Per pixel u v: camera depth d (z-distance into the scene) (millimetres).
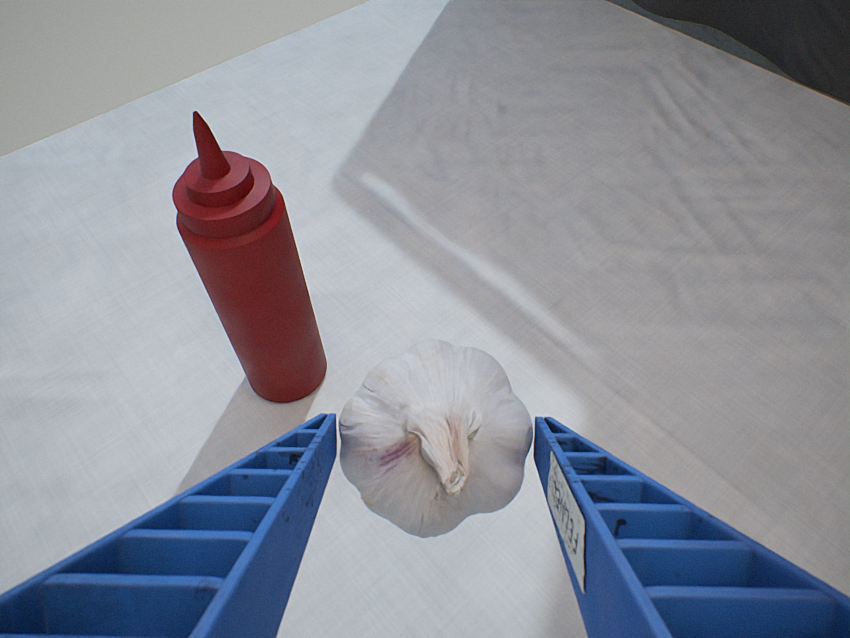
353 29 728
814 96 627
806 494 375
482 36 712
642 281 482
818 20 602
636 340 448
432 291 480
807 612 81
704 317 459
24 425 416
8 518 377
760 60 766
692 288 476
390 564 355
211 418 416
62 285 492
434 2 764
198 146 281
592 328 455
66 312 475
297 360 388
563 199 541
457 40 708
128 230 528
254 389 419
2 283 494
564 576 350
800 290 473
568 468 126
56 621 84
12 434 412
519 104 629
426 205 540
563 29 718
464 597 344
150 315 471
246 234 302
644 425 406
